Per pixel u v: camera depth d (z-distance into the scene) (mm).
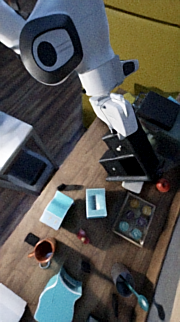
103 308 532
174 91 995
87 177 698
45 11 213
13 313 462
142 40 798
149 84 1009
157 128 547
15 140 751
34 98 1948
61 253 580
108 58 261
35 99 1943
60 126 1821
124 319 526
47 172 1381
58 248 586
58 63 235
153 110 546
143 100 591
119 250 598
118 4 711
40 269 558
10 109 1860
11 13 276
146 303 427
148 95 571
